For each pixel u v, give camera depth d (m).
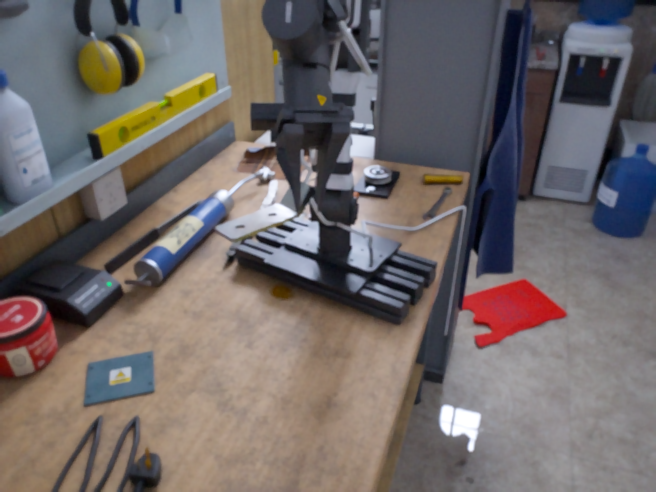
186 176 1.449
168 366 0.864
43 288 0.952
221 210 1.219
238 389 0.824
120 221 1.226
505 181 1.603
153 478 0.675
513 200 1.636
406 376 0.846
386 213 1.284
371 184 1.392
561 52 2.957
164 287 1.040
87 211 1.132
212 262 1.112
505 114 1.573
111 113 1.131
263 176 1.412
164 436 0.752
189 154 1.444
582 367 2.046
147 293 1.024
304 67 0.623
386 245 1.079
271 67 1.860
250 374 0.850
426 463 1.699
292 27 0.551
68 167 1.005
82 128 1.062
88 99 1.063
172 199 1.345
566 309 2.335
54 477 0.699
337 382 0.835
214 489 0.684
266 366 0.864
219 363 0.870
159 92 1.270
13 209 0.869
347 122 0.591
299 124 0.581
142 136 1.098
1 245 0.959
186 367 0.862
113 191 1.148
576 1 2.965
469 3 1.317
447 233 1.207
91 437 0.750
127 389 0.820
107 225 1.187
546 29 3.090
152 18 1.200
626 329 2.227
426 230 1.218
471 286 2.475
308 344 0.907
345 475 0.700
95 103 1.083
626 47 2.663
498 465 1.693
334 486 0.687
